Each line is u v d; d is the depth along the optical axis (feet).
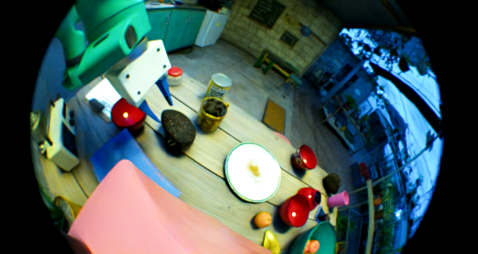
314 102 11.563
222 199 1.046
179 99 1.440
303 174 1.666
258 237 0.934
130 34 0.227
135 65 0.383
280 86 9.191
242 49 10.464
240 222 0.975
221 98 1.523
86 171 0.527
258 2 6.762
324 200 1.568
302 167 1.496
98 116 0.815
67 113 0.430
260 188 1.244
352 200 6.123
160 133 1.121
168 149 1.012
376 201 2.185
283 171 1.536
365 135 7.988
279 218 1.137
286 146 1.821
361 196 7.018
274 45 9.166
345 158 8.714
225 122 1.560
